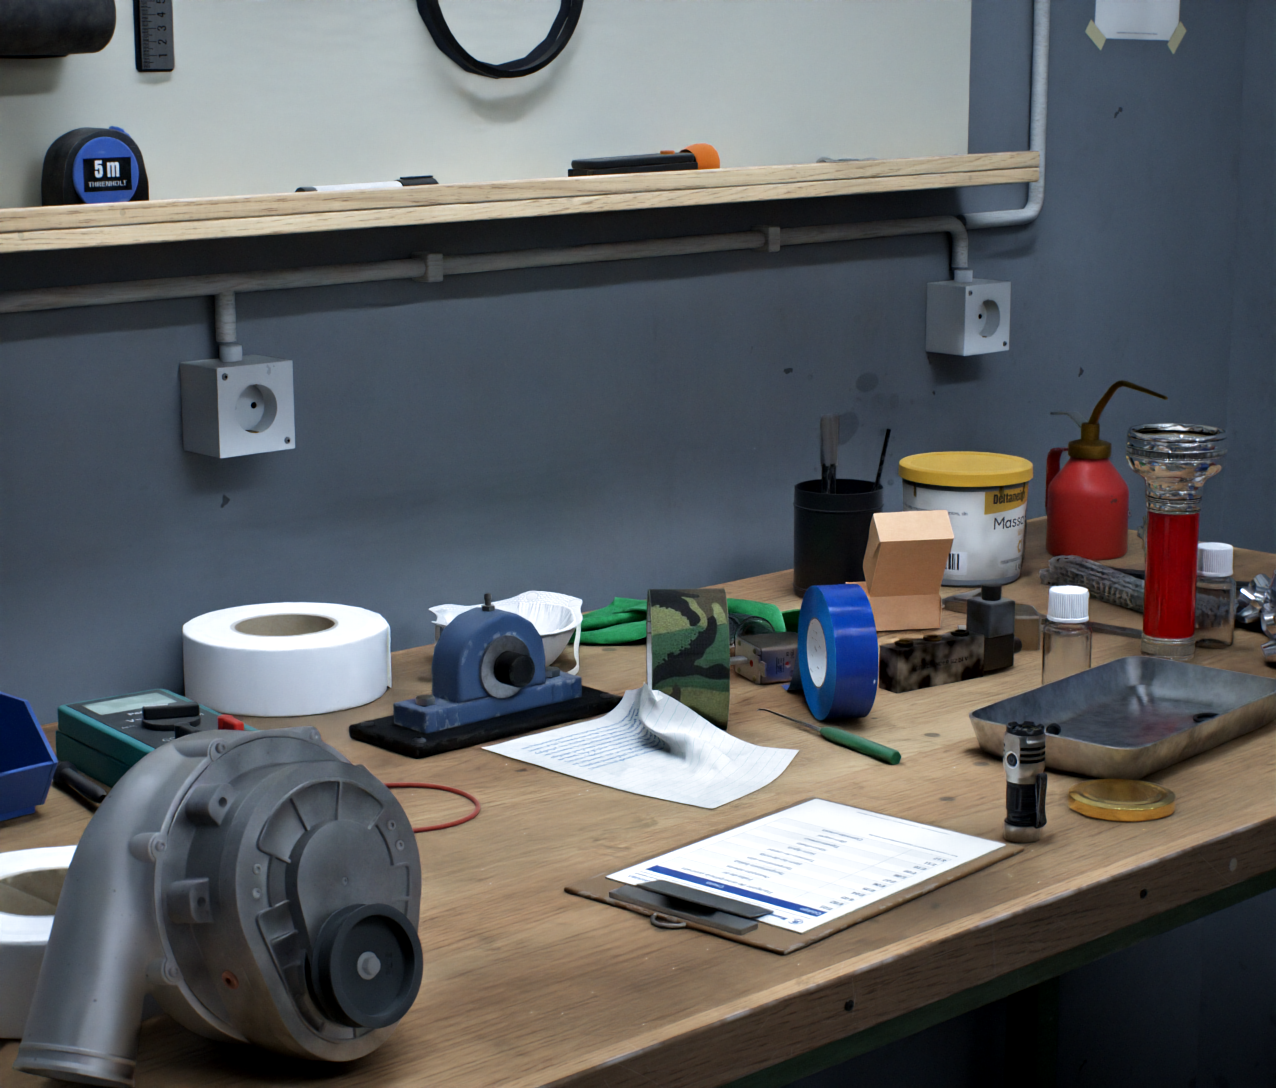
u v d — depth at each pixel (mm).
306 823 1247
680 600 1842
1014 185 2633
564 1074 1263
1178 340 2870
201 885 1224
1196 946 3085
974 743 1839
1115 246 2765
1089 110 2698
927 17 2473
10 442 1889
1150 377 2845
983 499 2320
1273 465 2922
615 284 2276
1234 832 1640
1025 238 2658
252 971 1223
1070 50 2661
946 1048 2778
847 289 2484
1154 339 2839
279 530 2067
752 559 2451
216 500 2021
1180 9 2779
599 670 2050
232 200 1858
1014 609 2029
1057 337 2720
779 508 2466
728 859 1572
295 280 2017
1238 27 2857
